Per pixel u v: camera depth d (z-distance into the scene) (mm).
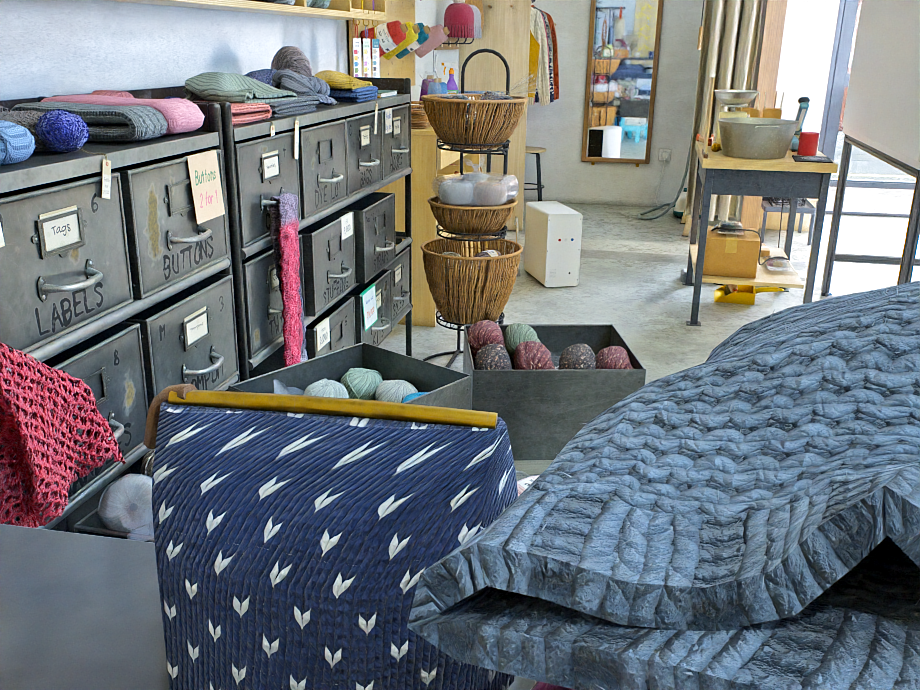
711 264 4025
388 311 3011
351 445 256
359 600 244
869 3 4002
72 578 353
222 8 2409
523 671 125
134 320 1568
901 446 146
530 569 124
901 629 117
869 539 114
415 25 3865
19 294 1261
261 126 1984
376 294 2848
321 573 246
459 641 129
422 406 264
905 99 3279
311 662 251
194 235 1719
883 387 156
